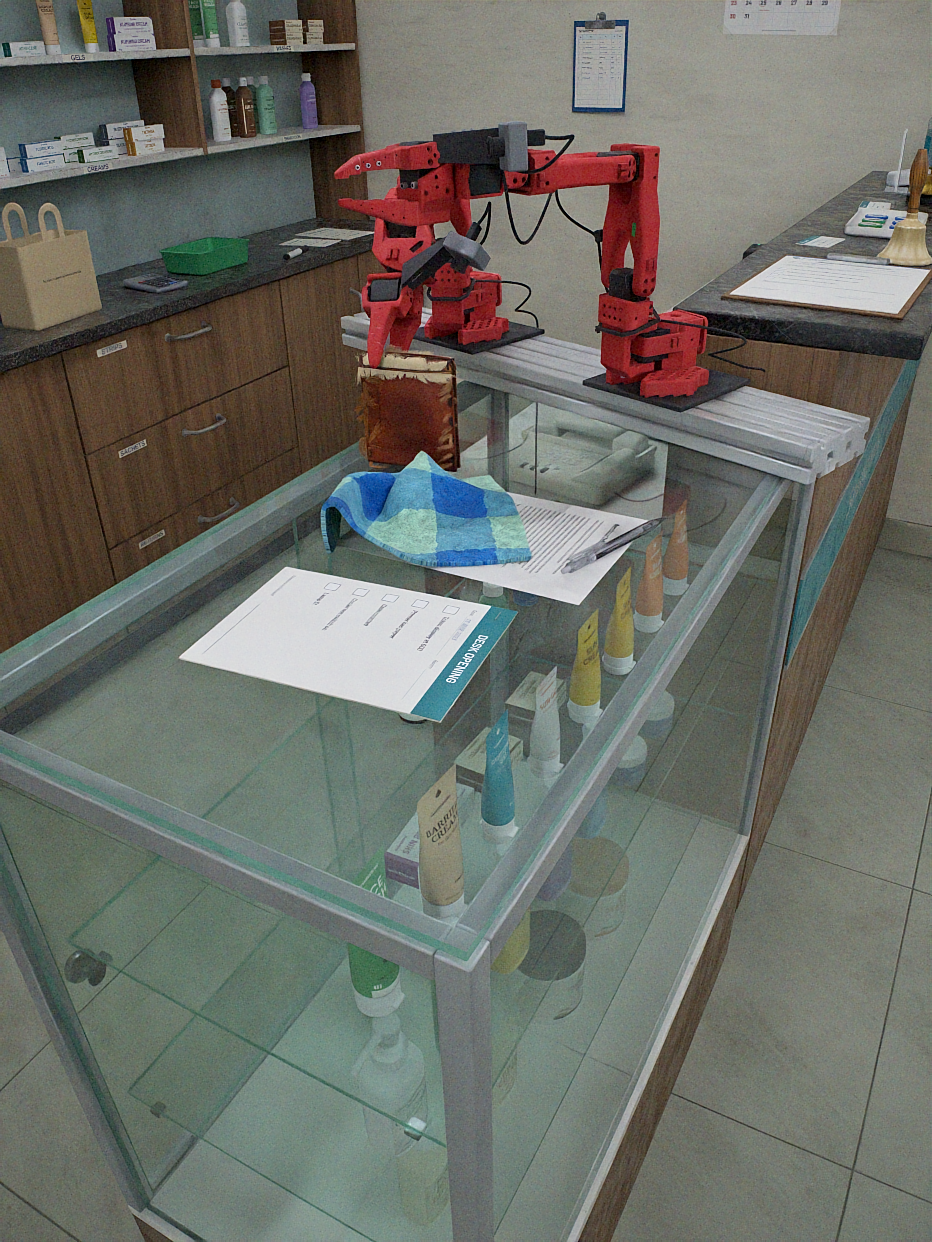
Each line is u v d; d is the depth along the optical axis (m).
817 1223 1.250
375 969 0.671
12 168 2.153
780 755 1.622
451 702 0.636
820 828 1.899
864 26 2.302
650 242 0.932
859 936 1.665
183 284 2.369
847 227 1.596
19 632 2.105
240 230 2.985
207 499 2.549
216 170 2.831
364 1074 0.786
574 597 0.753
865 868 1.804
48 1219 1.275
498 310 3.181
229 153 2.860
